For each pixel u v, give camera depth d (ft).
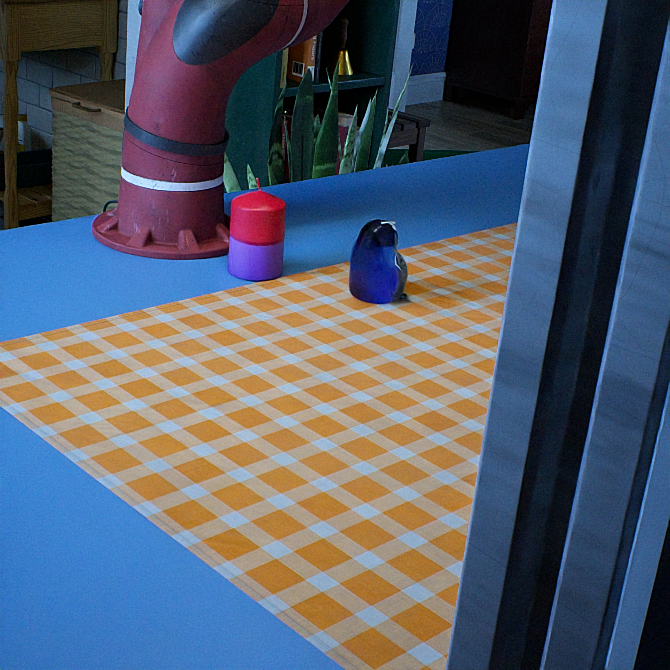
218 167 5.162
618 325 0.550
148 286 4.758
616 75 0.535
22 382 3.873
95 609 2.825
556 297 0.573
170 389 3.928
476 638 0.661
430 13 20.870
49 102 13.023
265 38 4.848
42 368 3.981
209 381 4.011
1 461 3.409
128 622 2.792
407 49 19.587
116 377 3.972
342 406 3.932
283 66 9.320
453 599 2.994
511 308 0.595
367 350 4.373
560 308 0.575
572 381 0.603
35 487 3.298
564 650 0.615
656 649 0.589
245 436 3.679
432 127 19.723
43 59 12.919
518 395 0.603
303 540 3.177
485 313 4.825
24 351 4.089
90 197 11.000
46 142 13.233
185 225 5.128
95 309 4.493
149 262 5.009
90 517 3.186
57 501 3.243
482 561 0.645
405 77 19.779
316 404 3.928
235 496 3.350
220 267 5.034
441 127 19.791
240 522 3.229
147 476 3.404
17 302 4.484
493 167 7.007
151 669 2.647
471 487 3.521
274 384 4.037
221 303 4.658
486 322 4.736
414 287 5.024
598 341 0.587
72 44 11.603
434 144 18.647
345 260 5.263
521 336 0.594
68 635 2.727
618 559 0.579
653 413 0.548
